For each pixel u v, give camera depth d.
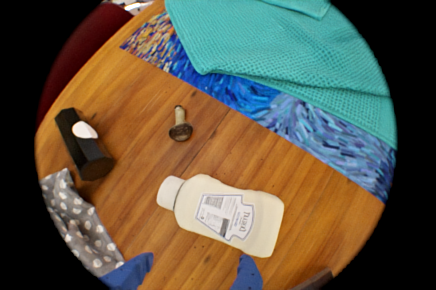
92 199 0.236
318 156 0.219
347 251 0.178
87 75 0.317
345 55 0.238
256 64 0.251
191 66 0.286
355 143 0.217
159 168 0.239
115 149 0.256
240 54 0.273
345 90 0.240
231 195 0.177
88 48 0.447
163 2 0.364
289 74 0.243
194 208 0.177
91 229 0.218
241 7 0.320
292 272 0.181
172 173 0.235
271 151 0.229
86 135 0.224
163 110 0.267
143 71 0.298
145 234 0.214
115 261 0.195
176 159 0.240
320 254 0.183
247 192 0.179
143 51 0.313
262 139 0.236
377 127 0.217
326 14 0.296
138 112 0.272
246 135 0.240
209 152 0.238
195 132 0.250
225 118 0.251
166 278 0.194
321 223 0.195
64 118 0.226
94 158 0.206
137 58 0.311
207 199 0.178
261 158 0.228
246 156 0.231
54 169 0.260
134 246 0.210
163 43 0.313
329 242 0.186
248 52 0.273
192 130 0.231
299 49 0.261
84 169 0.199
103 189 0.239
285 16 0.289
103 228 0.217
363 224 0.185
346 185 0.204
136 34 0.333
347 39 0.269
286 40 0.280
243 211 0.169
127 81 0.295
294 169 0.219
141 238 0.212
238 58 0.263
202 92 0.270
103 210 0.229
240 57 0.265
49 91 0.410
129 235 0.215
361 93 0.235
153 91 0.281
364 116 0.224
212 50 0.289
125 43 0.329
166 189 0.188
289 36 0.281
